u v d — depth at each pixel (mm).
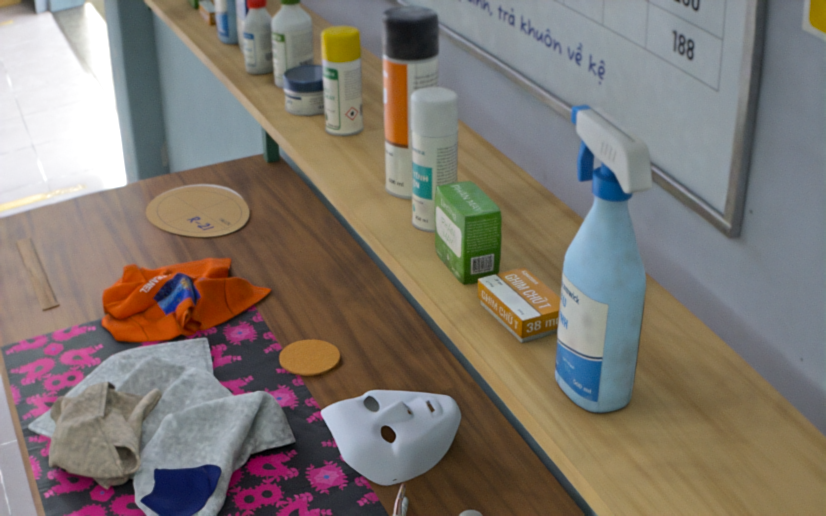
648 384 1061
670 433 1007
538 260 1229
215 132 3128
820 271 1022
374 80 1636
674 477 964
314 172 1404
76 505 1665
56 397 1862
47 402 1853
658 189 1239
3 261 2216
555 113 1394
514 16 1385
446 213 1173
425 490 1675
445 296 1176
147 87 3685
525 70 1411
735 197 1089
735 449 990
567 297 984
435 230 1222
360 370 1894
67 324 2027
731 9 985
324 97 1461
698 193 1158
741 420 1020
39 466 1733
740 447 992
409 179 1320
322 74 1521
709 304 1220
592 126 883
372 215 1309
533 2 1328
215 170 2475
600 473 969
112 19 3567
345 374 1887
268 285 2098
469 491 1672
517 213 1310
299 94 1515
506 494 1665
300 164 1448
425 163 1218
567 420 1022
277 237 2232
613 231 917
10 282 2151
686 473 968
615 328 961
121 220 2316
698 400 1043
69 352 1958
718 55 1035
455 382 1865
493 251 1172
